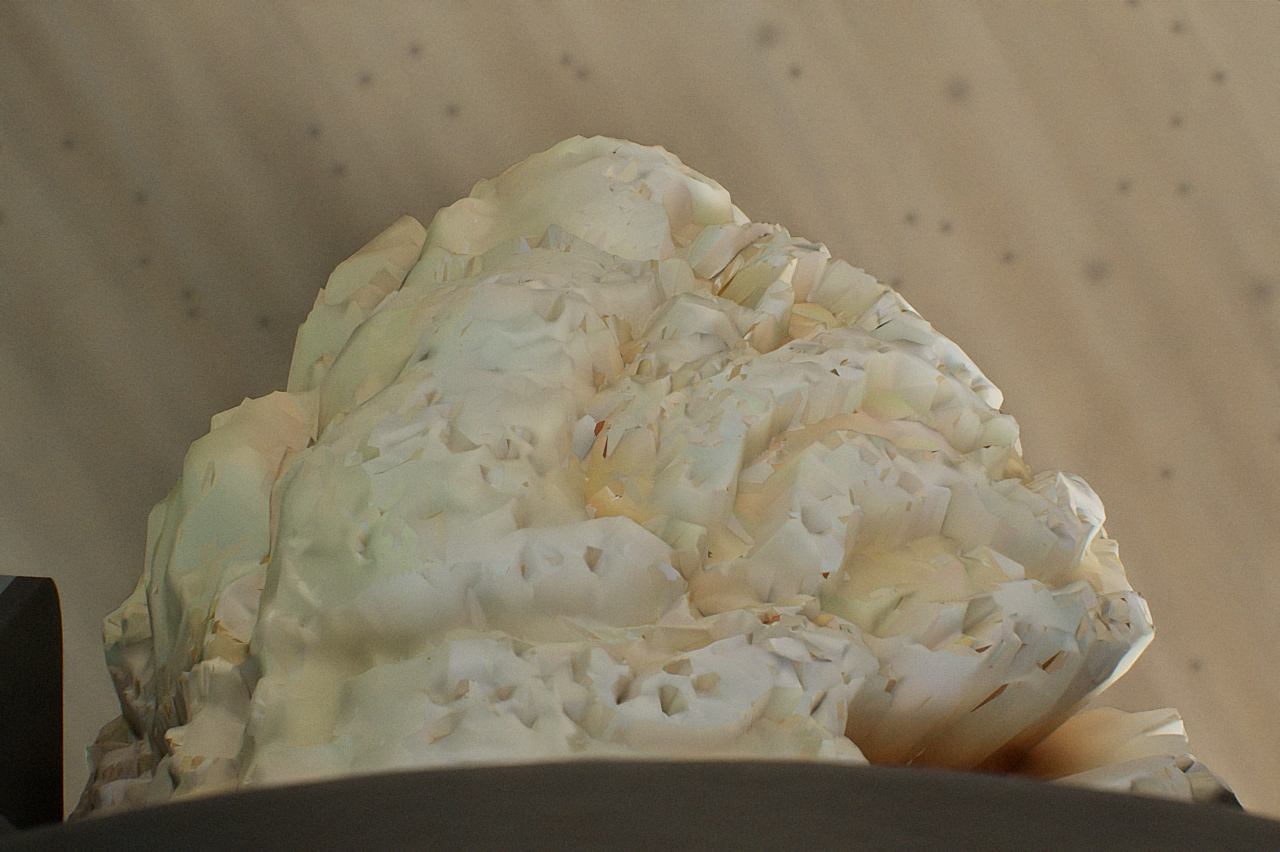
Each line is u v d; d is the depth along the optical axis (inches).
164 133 7.92
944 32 7.83
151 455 8.19
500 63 7.86
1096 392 8.11
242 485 6.50
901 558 6.43
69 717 8.42
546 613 6.14
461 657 6.08
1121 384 8.11
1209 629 8.31
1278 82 7.86
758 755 6.07
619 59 7.86
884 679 6.25
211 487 6.51
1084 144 7.91
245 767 6.36
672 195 7.09
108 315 8.07
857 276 6.91
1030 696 6.48
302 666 6.33
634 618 6.21
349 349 6.69
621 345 6.64
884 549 6.43
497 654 6.06
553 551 6.11
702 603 6.26
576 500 6.29
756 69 7.86
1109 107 7.88
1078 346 8.08
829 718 6.09
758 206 7.97
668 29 7.83
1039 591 6.46
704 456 6.28
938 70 7.86
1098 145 7.91
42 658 6.64
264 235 8.00
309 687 6.28
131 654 6.79
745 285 6.84
